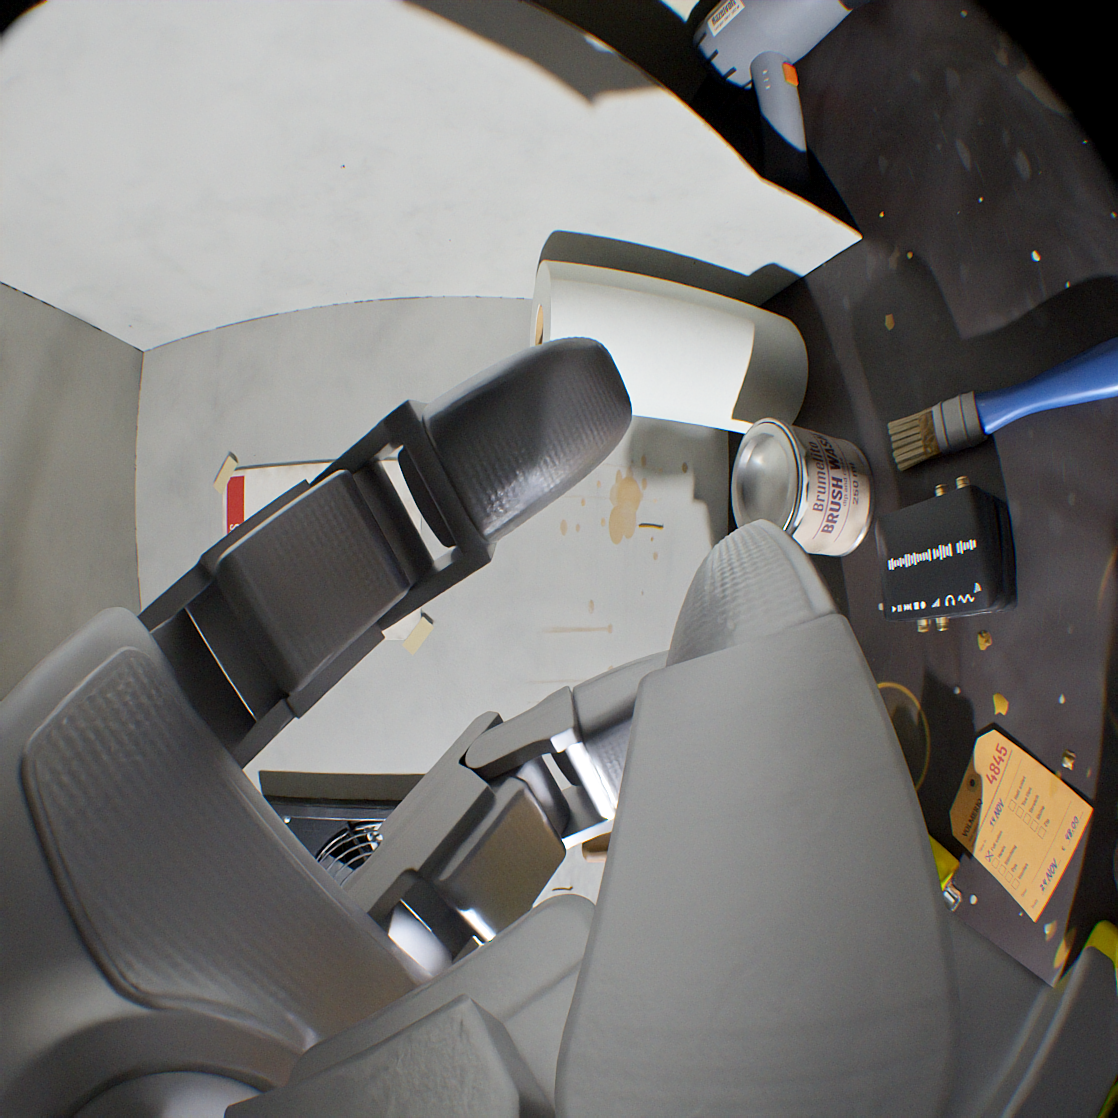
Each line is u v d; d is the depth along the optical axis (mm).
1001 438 116
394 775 432
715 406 296
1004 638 129
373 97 129
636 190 204
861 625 247
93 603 295
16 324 140
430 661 415
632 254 278
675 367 272
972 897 130
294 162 161
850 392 231
